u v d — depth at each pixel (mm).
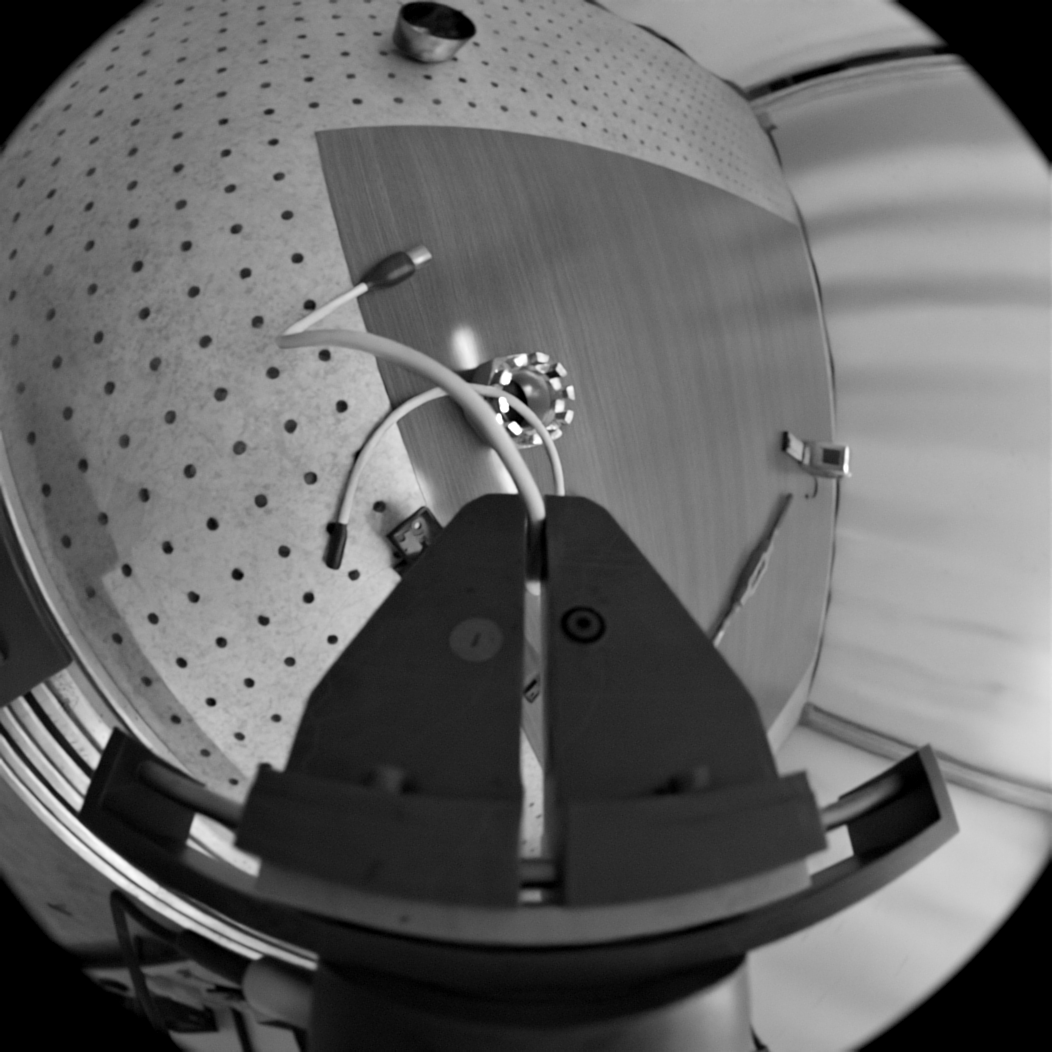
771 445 402
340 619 174
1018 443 276
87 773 79
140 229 89
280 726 161
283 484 153
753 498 388
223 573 141
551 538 84
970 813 311
